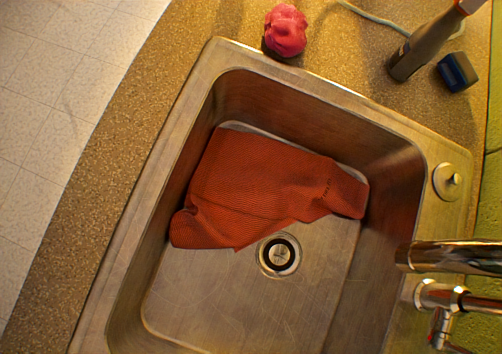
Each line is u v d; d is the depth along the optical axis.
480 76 0.565
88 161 0.427
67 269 0.390
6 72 1.359
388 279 0.479
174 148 0.444
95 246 0.402
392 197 0.565
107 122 0.443
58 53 1.415
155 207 0.425
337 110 0.505
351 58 0.524
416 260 0.212
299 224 0.620
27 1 1.461
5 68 1.362
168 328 0.545
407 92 0.524
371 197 0.642
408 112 0.515
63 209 0.407
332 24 0.536
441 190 0.479
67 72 1.399
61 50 1.421
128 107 0.452
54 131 1.328
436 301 0.393
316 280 0.599
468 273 0.170
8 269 1.169
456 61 0.511
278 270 0.594
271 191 0.588
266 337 0.563
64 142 1.324
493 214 0.469
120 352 0.399
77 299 0.383
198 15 0.504
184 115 0.457
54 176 1.285
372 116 0.499
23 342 0.359
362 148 0.578
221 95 0.544
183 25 0.496
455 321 0.372
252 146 0.639
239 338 0.556
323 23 0.534
